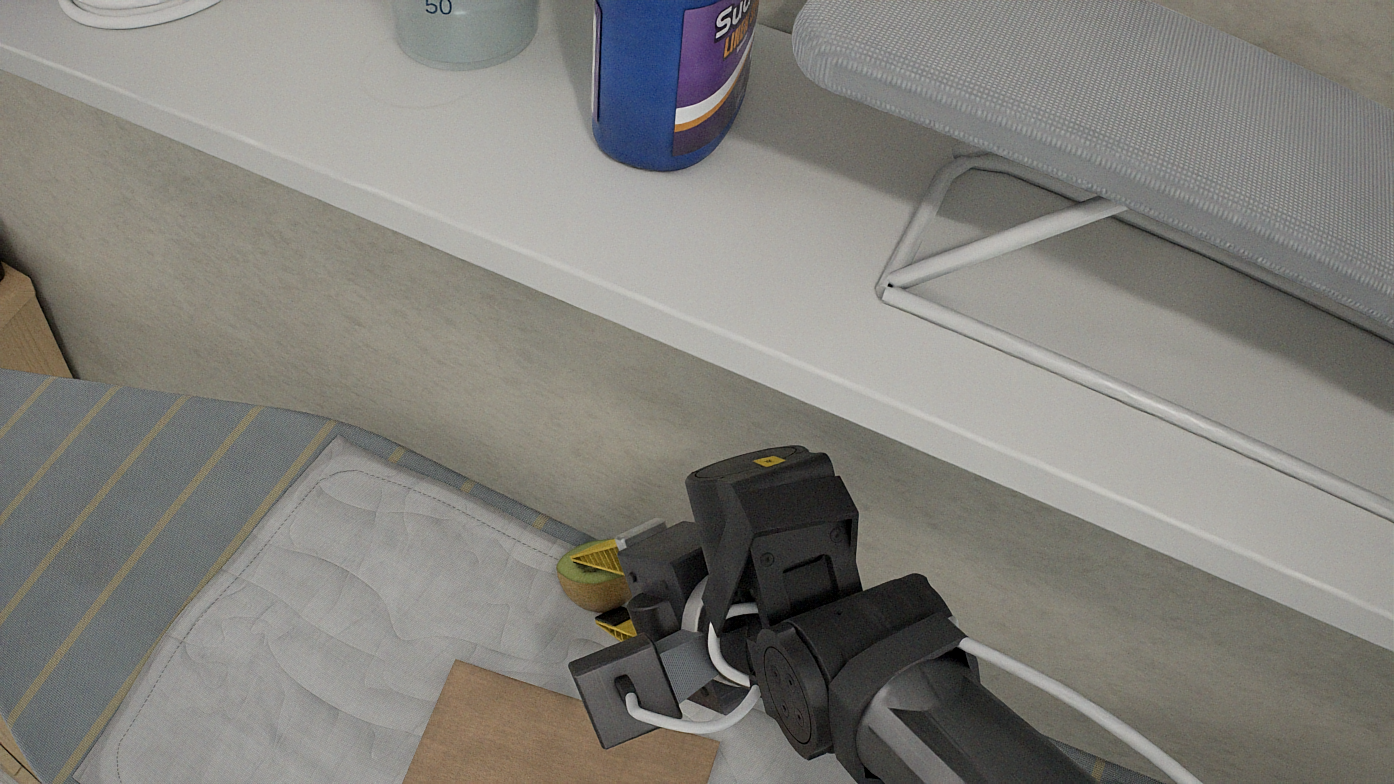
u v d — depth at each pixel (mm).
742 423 703
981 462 372
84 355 1127
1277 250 306
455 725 721
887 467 672
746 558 499
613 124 415
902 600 473
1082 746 792
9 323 1034
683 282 397
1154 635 669
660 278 397
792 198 427
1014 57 335
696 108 406
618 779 708
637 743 725
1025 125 321
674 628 612
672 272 399
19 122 858
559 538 820
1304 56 391
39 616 736
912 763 401
